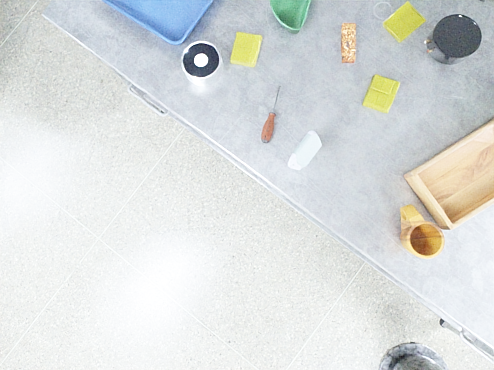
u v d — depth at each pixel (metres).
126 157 1.798
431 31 0.840
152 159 1.788
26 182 1.822
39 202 1.805
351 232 0.824
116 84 1.846
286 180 0.848
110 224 1.766
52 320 1.734
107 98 1.841
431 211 0.796
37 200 1.807
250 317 1.669
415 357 1.528
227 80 0.886
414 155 0.833
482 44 0.851
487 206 0.759
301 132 0.859
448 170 0.813
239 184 1.742
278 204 1.718
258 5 0.902
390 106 0.833
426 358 1.525
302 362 1.631
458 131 0.832
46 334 1.728
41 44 1.901
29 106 1.867
